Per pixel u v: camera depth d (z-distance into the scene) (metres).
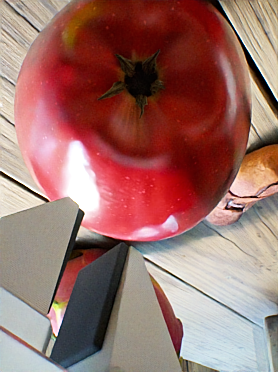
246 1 0.219
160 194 0.173
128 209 0.179
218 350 0.791
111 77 0.168
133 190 0.172
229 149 0.177
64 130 0.167
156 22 0.166
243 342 0.754
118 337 0.111
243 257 0.467
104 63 0.164
